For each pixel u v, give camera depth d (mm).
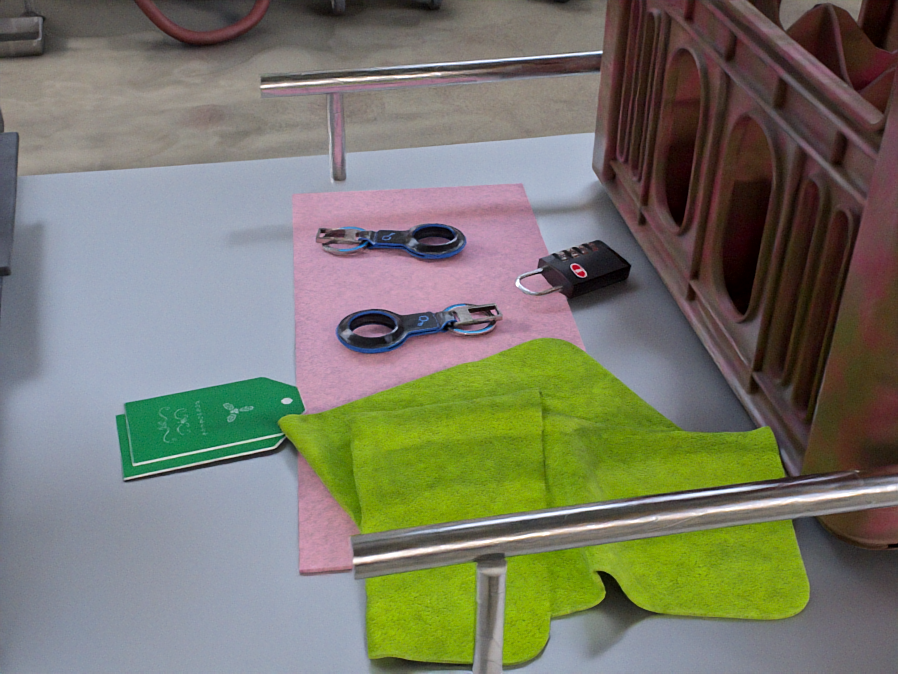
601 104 790
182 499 556
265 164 853
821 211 509
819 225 513
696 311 664
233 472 572
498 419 579
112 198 807
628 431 581
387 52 2800
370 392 623
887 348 465
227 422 599
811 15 692
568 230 775
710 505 437
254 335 670
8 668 476
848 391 492
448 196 810
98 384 631
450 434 573
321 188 823
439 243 756
